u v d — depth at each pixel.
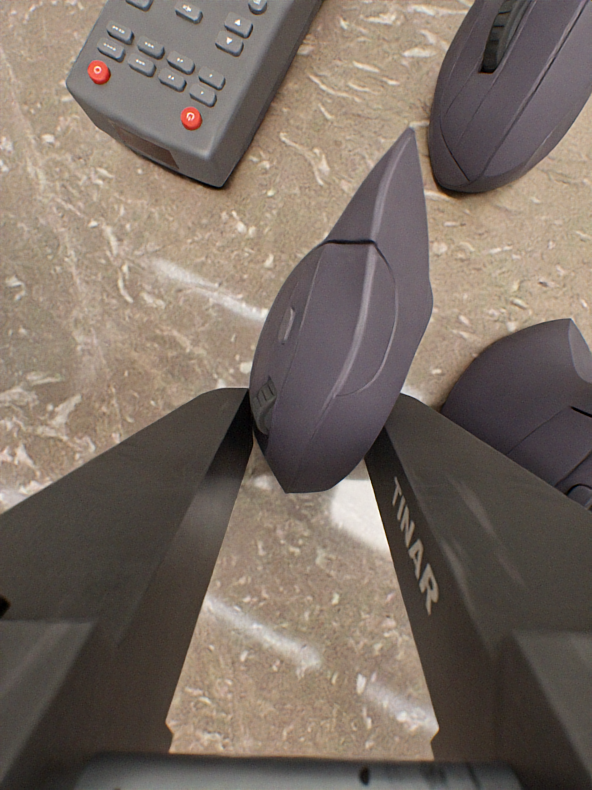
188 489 0.052
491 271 0.121
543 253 0.121
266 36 0.098
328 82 0.123
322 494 0.119
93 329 0.120
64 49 0.123
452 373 0.120
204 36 0.098
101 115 0.101
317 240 0.121
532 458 0.075
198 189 0.122
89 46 0.098
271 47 0.101
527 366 0.095
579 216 0.122
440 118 0.105
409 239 0.052
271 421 0.077
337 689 0.117
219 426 0.071
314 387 0.059
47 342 0.120
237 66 0.098
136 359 0.120
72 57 0.123
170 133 0.097
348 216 0.051
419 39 0.123
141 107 0.097
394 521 0.063
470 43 0.094
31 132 0.122
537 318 0.121
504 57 0.084
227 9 0.098
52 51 0.123
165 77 0.096
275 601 0.118
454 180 0.110
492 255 0.121
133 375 0.120
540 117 0.086
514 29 0.081
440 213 0.121
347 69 0.123
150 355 0.120
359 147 0.122
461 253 0.121
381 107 0.122
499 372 0.099
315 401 0.060
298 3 0.103
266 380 0.077
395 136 0.122
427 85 0.123
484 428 0.090
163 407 0.120
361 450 0.071
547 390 0.083
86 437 0.119
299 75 0.123
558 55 0.076
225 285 0.121
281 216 0.121
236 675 0.117
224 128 0.098
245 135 0.110
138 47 0.097
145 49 0.097
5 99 0.122
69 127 0.122
